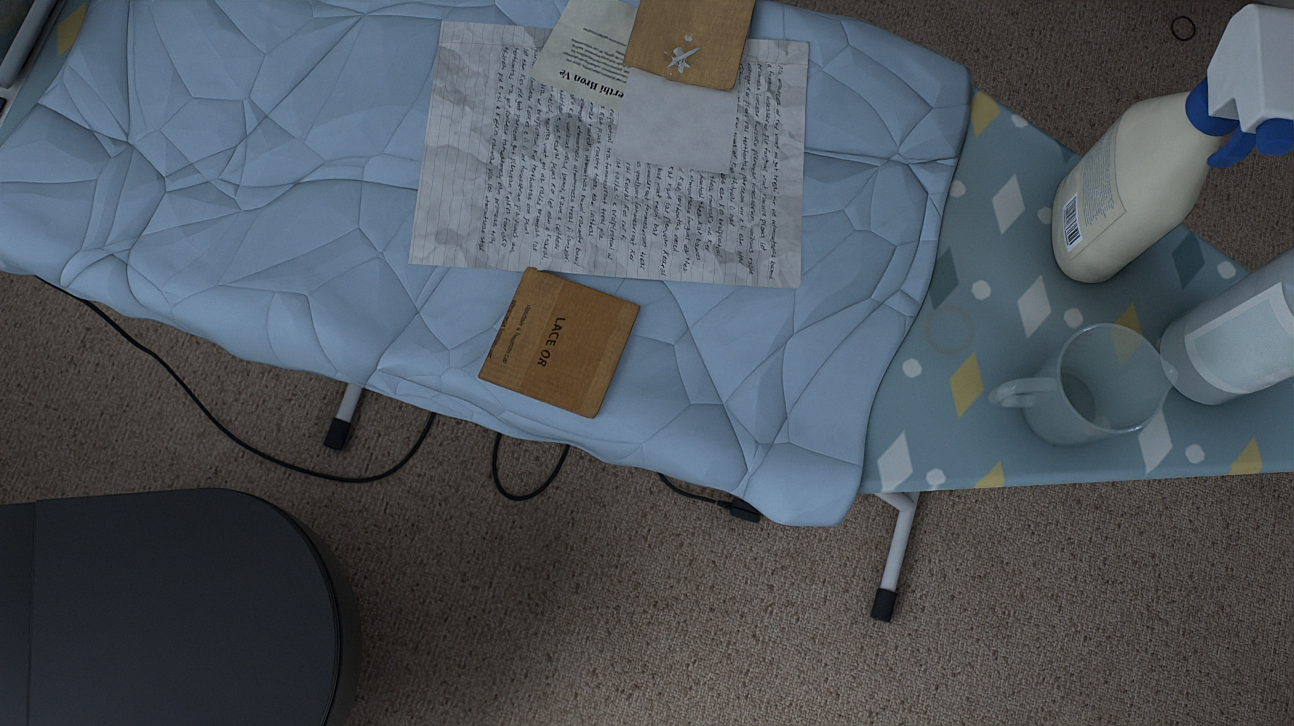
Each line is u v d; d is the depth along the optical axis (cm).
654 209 80.9
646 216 80.7
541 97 83.1
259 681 115.2
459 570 160.8
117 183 81.3
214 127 82.5
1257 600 160.3
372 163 81.6
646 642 158.4
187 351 169.0
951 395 77.6
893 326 78.7
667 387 77.2
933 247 80.3
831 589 160.5
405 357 77.5
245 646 116.2
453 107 82.9
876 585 160.7
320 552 121.7
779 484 75.6
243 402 167.0
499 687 156.6
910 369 78.1
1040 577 161.1
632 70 83.7
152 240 80.0
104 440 165.3
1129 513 163.6
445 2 85.4
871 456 76.5
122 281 79.0
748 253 80.0
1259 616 159.7
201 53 84.1
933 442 76.7
